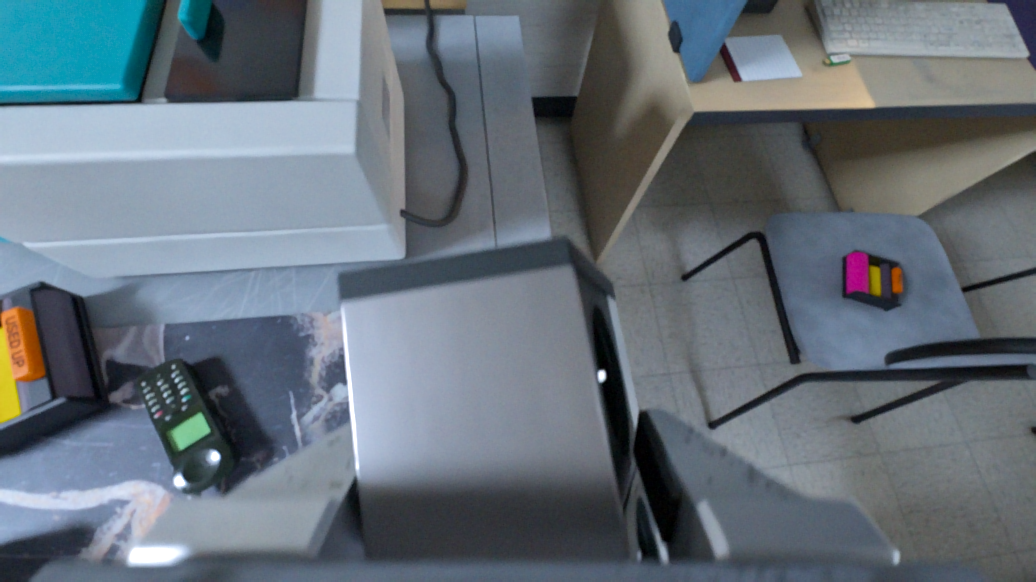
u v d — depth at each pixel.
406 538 0.078
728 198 1.595
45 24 0.263
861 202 1.515
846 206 1.576
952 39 0.846
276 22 0.352
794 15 0.859
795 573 0.054
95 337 0.373
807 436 1.301
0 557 0.313
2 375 0.342
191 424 0.340
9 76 0.247
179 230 0.327
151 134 0.257
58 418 0.331
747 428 1.294
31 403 0.313
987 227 1.650
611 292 0.144
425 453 0.081
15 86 0.246
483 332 0.085
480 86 0.516
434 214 0.447
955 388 1.398
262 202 0.306
